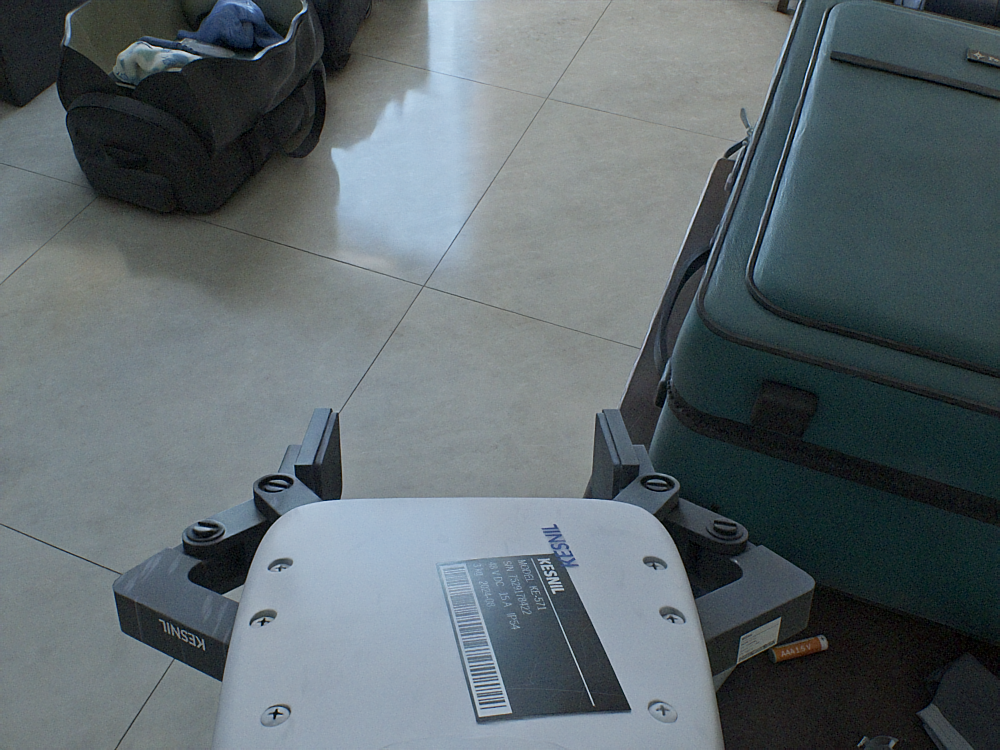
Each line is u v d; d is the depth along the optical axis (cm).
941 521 58.9
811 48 78.7
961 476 55.5
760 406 55.4
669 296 78.1
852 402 54.6
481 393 176.9
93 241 203.6
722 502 65.6
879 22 80.5
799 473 60.8
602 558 19.8
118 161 200.6
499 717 15.0
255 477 161.8
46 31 238.9
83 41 210.8
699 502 66.4
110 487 159.5
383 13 279.7
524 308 193.7
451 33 272.7
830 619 67.5
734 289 57.4
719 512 66.5
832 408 55.5
